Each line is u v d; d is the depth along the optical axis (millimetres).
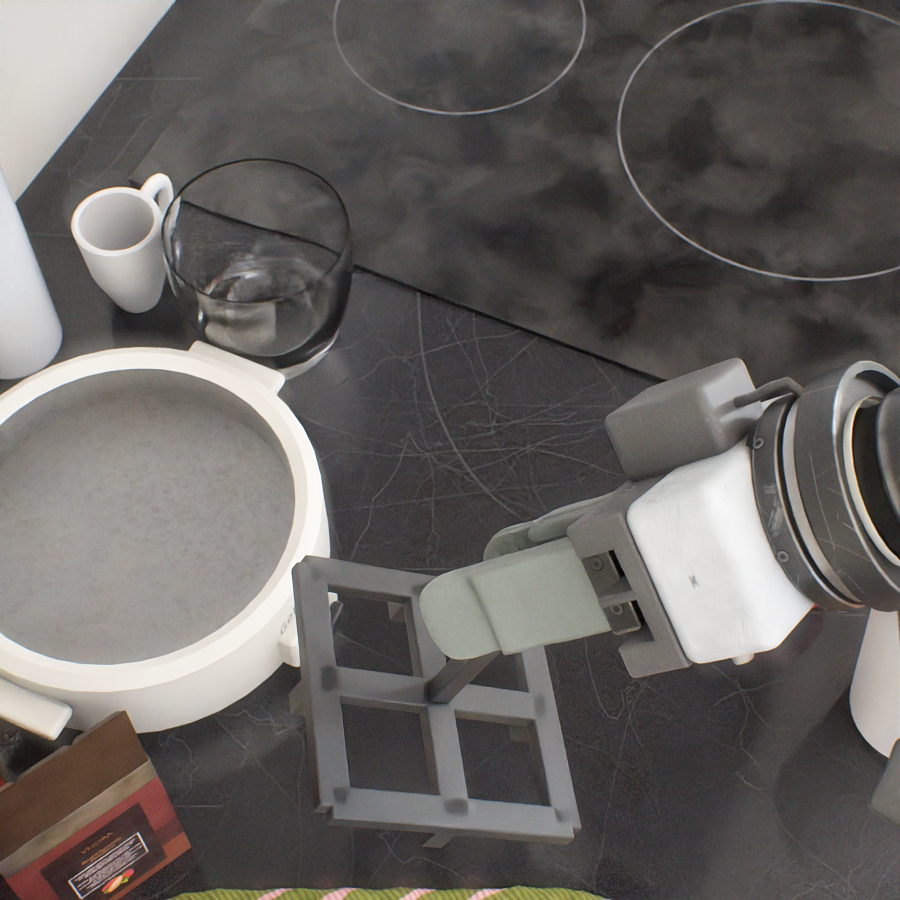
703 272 839
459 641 512
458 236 853
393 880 672
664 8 943
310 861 677
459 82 913
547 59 922
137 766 591
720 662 724
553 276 838
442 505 769
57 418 752
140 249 778
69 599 704
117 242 823
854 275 837
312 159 882
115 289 802
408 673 722
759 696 715
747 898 668
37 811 564
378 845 680
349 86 912
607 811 687
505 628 495
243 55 925
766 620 422
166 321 829
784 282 835
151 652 690
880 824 684
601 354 811
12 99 835
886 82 909
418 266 842
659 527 429
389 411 798
